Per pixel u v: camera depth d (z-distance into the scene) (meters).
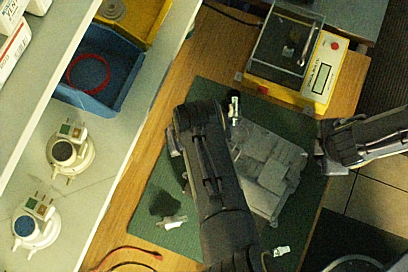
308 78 1.339
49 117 0.894
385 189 2.189
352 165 1.044
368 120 0.993
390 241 2.120
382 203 2.171
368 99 2.309
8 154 0.538
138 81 0.913
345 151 1.043
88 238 0.832
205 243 0.767
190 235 1.271
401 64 2.360
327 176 1.314
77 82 0.908
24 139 0.551
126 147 0.877
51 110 0.897
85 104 0.867
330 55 1.359
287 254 1.256
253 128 1.317
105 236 1.273
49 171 0.865
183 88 1.389
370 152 0.985
